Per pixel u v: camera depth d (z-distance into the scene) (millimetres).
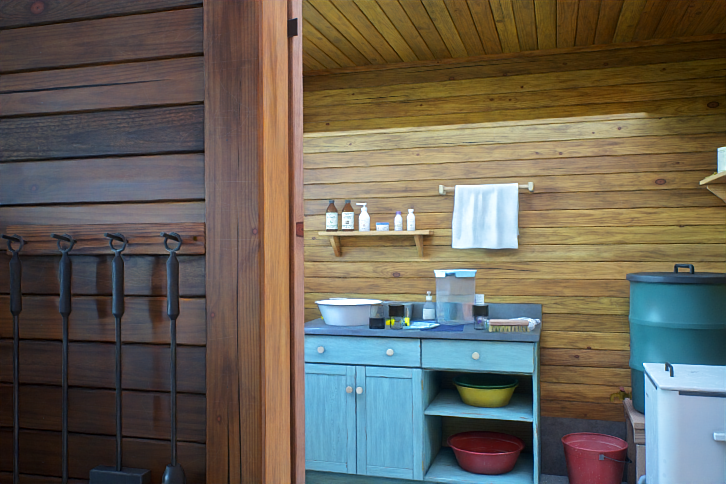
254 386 1199
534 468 3051
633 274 3101
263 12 1217
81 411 1326
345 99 3853
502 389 3196
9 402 1376
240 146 1207
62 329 1339
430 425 3355
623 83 3427
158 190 1277
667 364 2333
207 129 1226
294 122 1345
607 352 3447
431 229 3712
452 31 3222
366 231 3658
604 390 3451
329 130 3881
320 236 3897
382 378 3241
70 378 1334
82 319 1326
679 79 3354
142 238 1263
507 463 3215
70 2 1333
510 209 3490
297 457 1344
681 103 3348
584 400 3479
